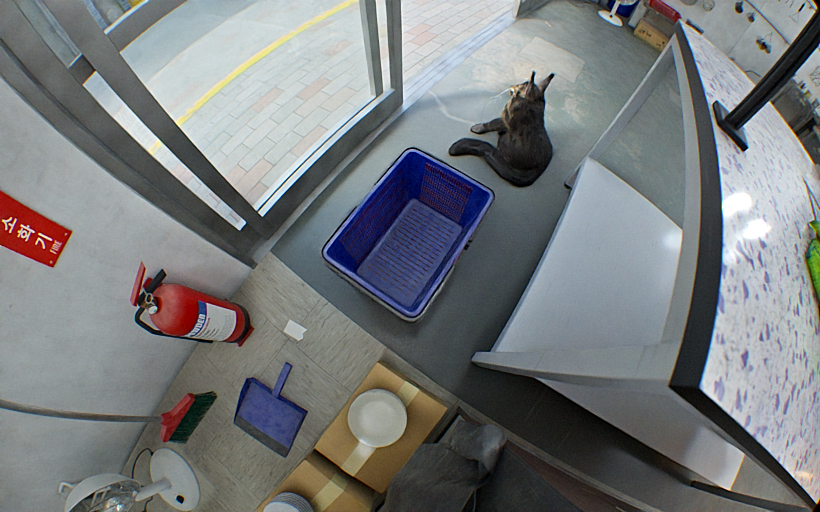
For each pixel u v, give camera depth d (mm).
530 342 708
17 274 227
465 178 809
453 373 900
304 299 992
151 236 548
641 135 1268
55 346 350
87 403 479
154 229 548
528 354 486
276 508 525
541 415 836
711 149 192
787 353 103
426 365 911
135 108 369
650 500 646
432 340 939
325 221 1092
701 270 163
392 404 700
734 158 179
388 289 936
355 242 866
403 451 698
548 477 377
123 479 438
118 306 526
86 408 476
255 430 825
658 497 643
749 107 149
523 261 1024
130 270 527
